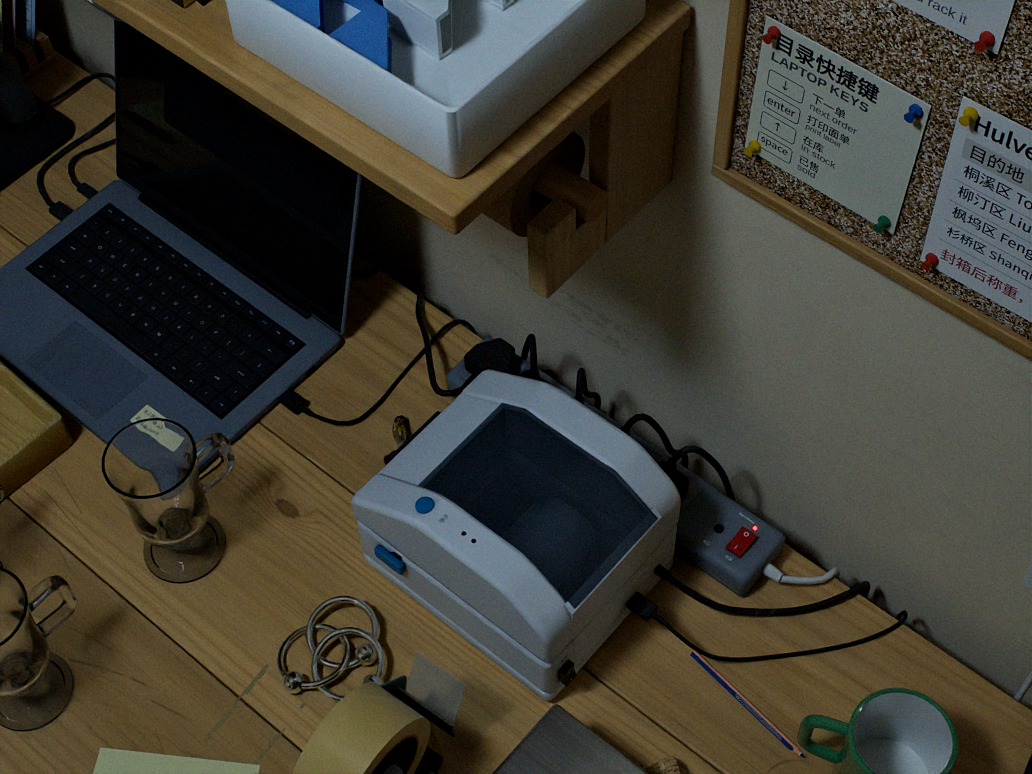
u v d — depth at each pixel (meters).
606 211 1.139
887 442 1.242
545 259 1.103
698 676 1.311
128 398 1.473
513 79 0.955
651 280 1.318
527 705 1.302
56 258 1.571
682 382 1.393
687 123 1.147
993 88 0.916
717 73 1.089
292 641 1.341
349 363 1.503
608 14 1.003
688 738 1.281
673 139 1.160
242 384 1.477
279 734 1.294
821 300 1.179
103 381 1.485
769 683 1.306
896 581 1.370
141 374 1.488
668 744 1.279
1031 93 0.899
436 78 1.018
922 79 0.949
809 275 1.168
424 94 0.931
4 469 1.404
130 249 1.574
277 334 1.508
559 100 1.009
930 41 0.924
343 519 1.407
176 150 1.537
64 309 1.535
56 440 1.437
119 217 1.598
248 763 1.281
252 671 1.327
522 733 1.288
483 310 1.559
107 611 1.363
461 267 1.530
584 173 1.280
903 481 1.262
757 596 1.351
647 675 1.313
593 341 1.451
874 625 1.332
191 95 1.481
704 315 1.299
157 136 1.547
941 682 1.301
